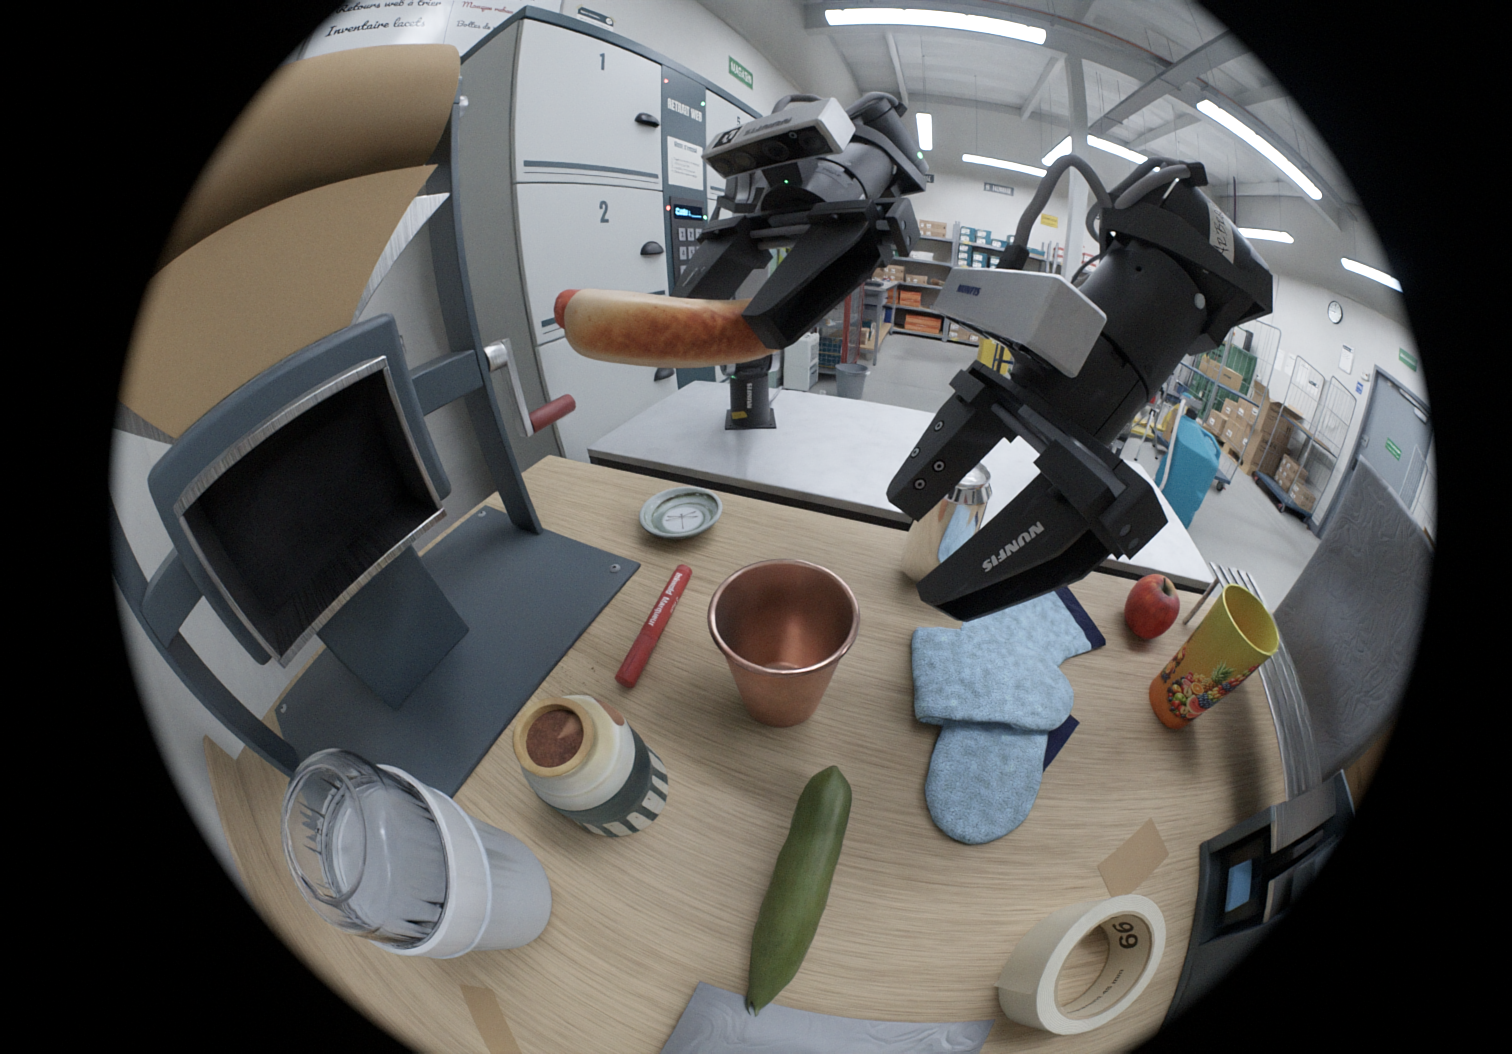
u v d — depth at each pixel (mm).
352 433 144
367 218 139
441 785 179
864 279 173
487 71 321
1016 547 124
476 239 586
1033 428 157
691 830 195
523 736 157
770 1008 87
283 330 110
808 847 165
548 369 744
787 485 530
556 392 783
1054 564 127
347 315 160
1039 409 143
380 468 167
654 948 123
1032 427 158
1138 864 115
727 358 188
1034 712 228
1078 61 1114
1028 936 102
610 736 172
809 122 130
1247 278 62
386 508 175
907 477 214
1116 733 215
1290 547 1426
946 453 200
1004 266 126
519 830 174
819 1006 91
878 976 106
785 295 158
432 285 691
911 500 218
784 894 143
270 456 92
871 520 506
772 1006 89
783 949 113
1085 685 260
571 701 175
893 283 4633
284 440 99
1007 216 4457
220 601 56
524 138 446
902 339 5589
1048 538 113
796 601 268
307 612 104
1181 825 122
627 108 619
